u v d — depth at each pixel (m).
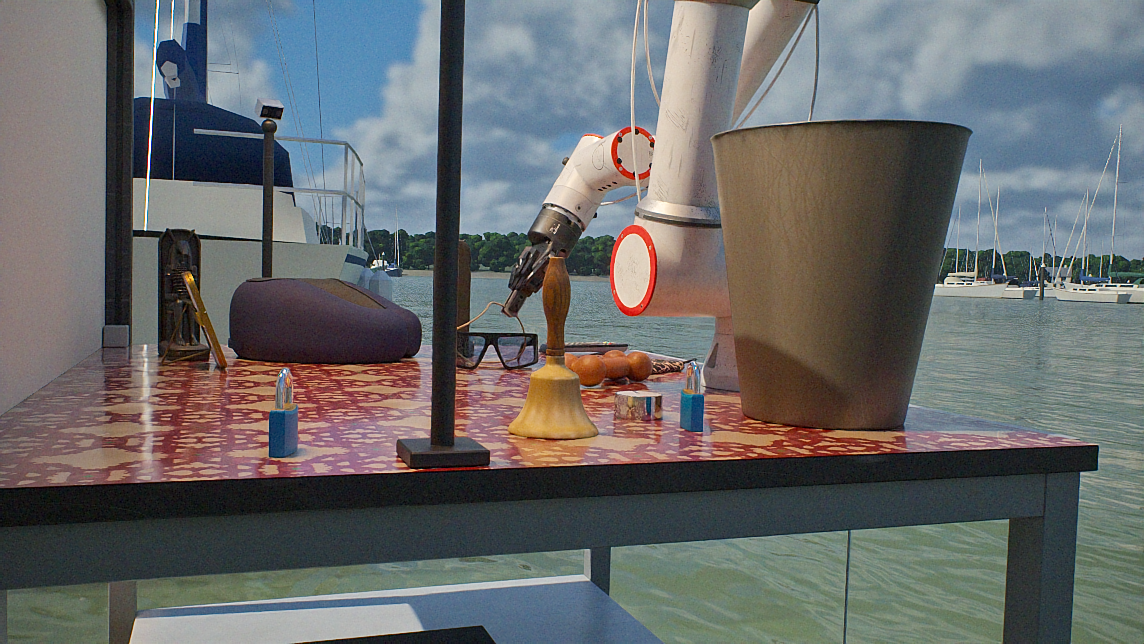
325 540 0.682
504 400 1.100
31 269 1.014
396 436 0.836
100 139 1.581
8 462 0.679
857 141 0.915
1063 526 0.913
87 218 1.438
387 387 1.189
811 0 1.233
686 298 1.216
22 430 0.809
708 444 0.844
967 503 0.873
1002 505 0.887
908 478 0.837
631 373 1.322
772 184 0.959
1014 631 0.936
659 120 1.205
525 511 0.731
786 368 0.963
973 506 0.876
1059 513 0.911
